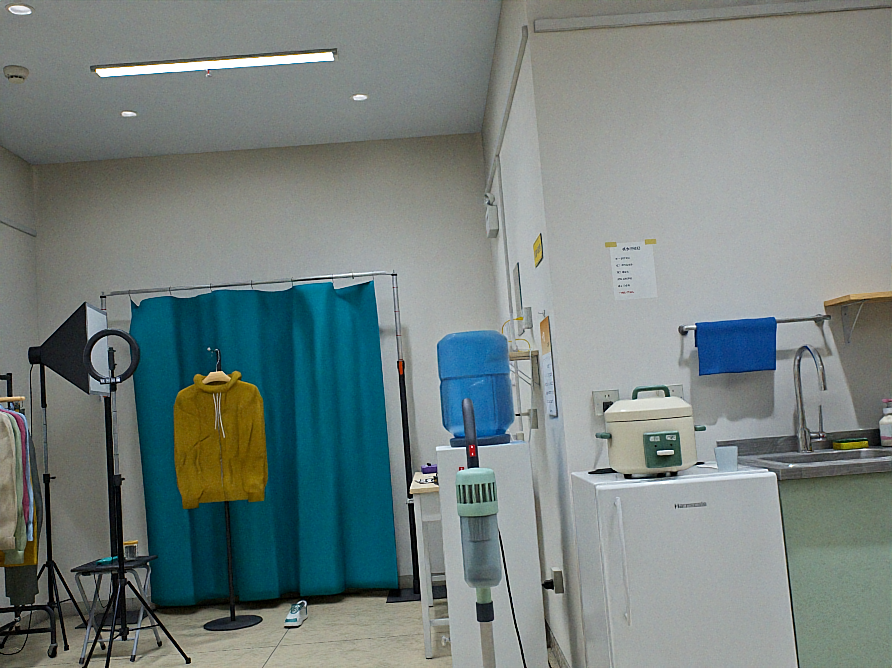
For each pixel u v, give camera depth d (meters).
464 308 5.695
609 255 3.090
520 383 4.462
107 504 5.558
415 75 4.738
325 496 5.265
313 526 5.288
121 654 4.425
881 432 2.968
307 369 5.384
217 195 5.746
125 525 5.547
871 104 3.149
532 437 4.088
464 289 5.706
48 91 4.564
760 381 3.055
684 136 3.132
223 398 4.943
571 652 3.297
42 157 5.616
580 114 3.135
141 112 4.966
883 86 3.156
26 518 4.173
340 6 3.877
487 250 5.731
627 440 2.532
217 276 5.697
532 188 3.392
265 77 4.605
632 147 3.126
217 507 5.410
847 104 3.148
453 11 4.012
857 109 3.147
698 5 3.176
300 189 5.755
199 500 4.888
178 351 5.443
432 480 4.285
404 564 5.543
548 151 3.122
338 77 4.682
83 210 5.728
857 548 2.496
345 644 4.277
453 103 5.218
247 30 4.040
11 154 5.465
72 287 5.681
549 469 3.538
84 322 4.771
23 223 5.556
